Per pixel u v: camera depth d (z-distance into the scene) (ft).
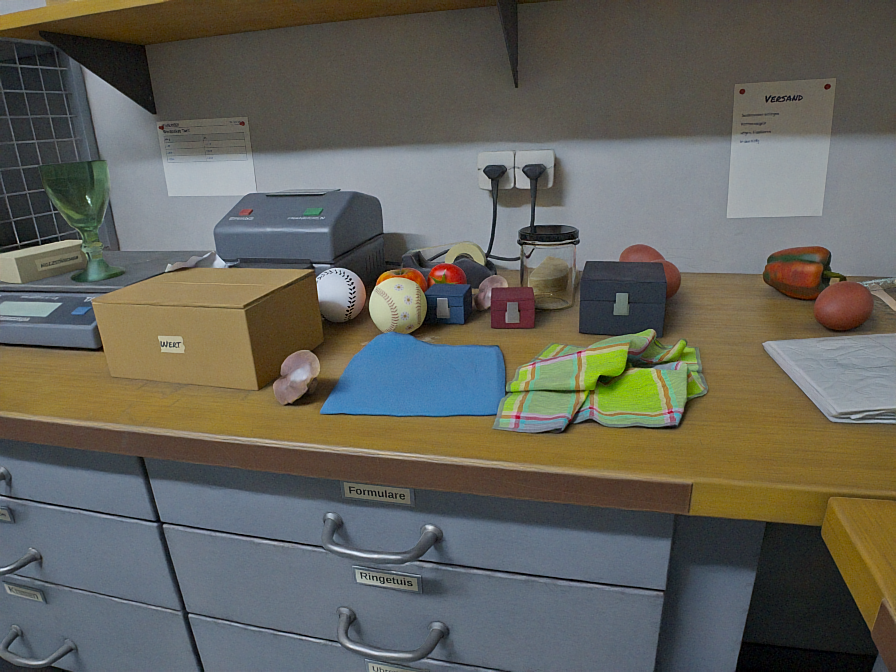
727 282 2.994
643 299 2.223
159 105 3.650
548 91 3.095
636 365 1.983
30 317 2.468
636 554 1.597
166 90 3.604
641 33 2.894
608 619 1.699
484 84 3.159
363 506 1.765
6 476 2.125
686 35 2.849
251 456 1.664
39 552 2.264
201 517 1.954
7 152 4.017
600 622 1.709
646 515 1.547
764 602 3.870
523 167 3.071
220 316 1.895
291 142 3.532
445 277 2.695
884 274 3.005
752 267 3.157
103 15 2.631
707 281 3.028
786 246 3.078
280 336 2.077
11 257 2.652
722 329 2.330
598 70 3.002
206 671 2.266
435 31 3.121
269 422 1.742
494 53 3.092
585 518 1.595
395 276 2.589
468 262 3.026
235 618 2.101
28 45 3.341
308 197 2.926
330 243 2.689
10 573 2.189
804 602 3.798
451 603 1.820
